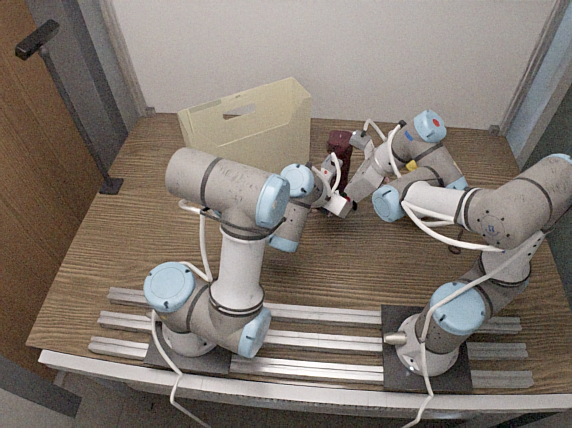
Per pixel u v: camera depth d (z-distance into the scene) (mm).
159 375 754
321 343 765
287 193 526
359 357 774
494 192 460
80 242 964
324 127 1245
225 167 506
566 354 755
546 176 457
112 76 1526
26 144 1258
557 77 1112
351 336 773
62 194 1495
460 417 1195
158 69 1174
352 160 1145
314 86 1180
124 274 904
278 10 996
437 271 900
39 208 1360
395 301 853
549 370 736
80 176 1610
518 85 1081
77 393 1456
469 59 1048
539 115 1222
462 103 1169
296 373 727
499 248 465
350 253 937
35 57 1240
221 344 601
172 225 998
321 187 747
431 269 904
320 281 889
